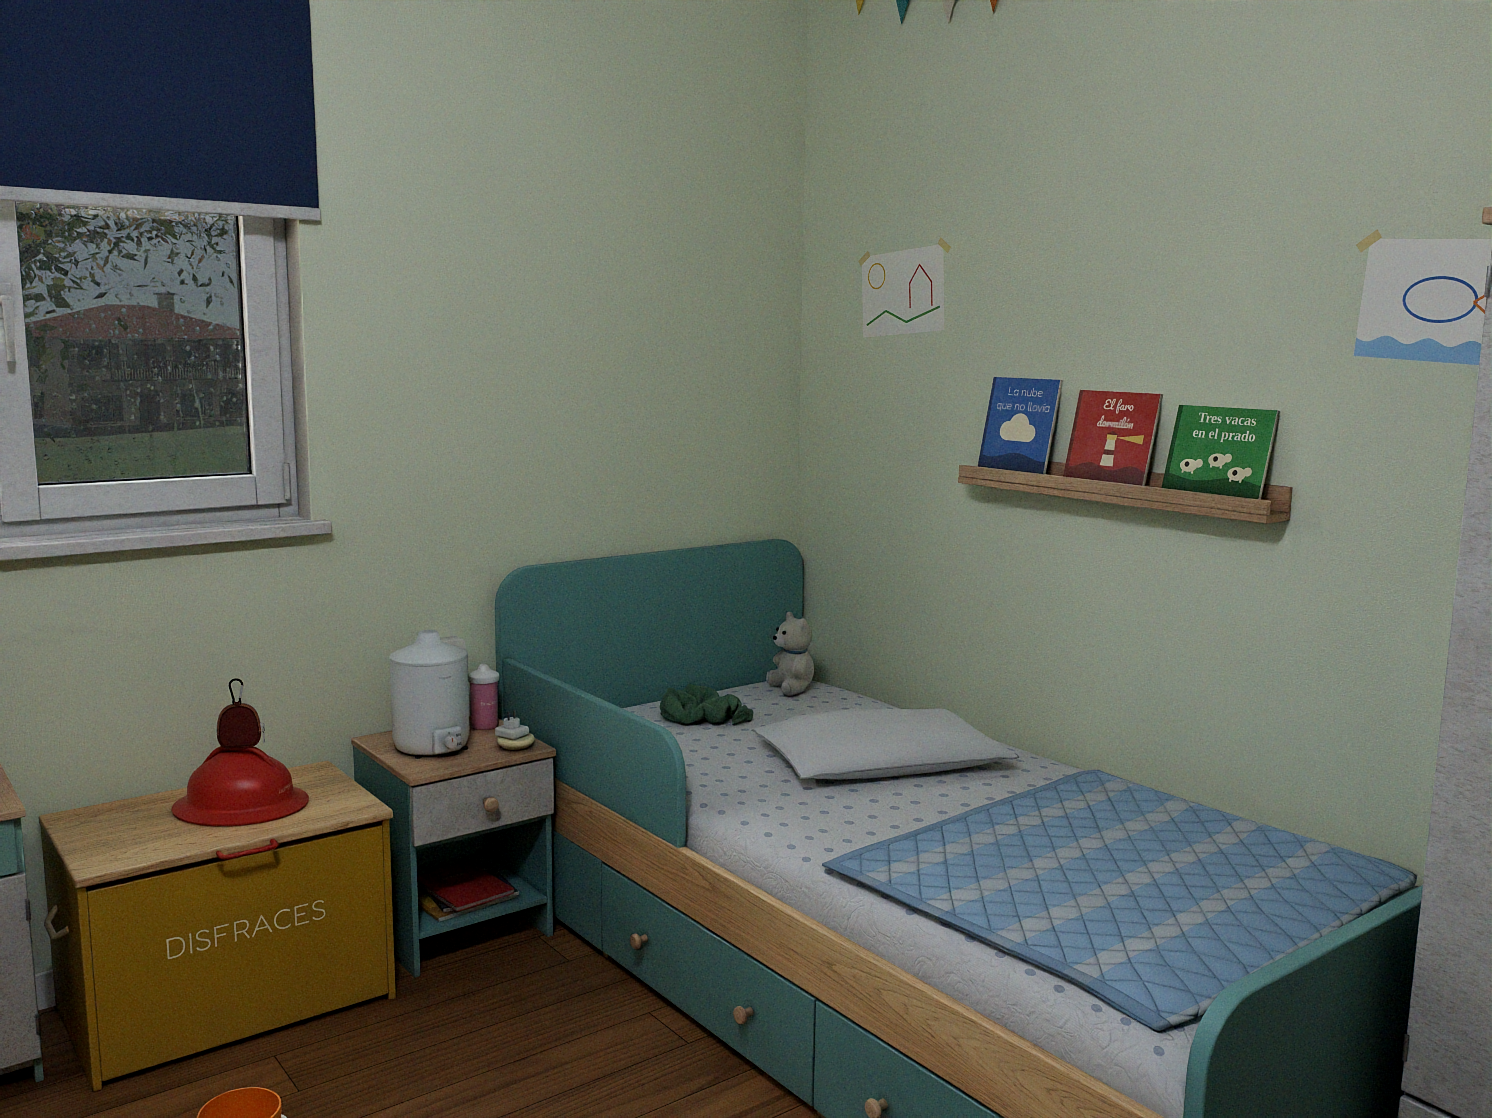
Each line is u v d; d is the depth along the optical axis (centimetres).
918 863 226.3
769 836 242.9
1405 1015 194.0
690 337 337.5
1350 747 242.8
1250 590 256.5
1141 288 270.2
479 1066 244.3
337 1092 235.3
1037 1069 183.9
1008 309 299.5
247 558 276.1
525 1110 230.6
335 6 270.9
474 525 307.4
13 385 250.3
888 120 325.0
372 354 286.4
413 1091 235.9
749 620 356.9
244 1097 136.2
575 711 284.4
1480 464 167.5
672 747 254.4
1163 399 268.4
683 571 340.8
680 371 337.1
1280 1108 173.7
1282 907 210.3
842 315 345.6
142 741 268.3
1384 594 235.0
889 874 221.4
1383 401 231.9
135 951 235.2
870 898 218.6
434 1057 247.1
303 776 279.7
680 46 323.2
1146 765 280.3
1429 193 222.2
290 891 251.6
